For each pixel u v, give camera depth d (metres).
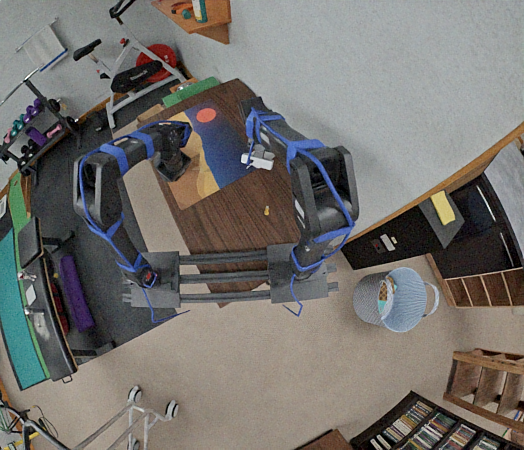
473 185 0.786
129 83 1.541
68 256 1.276
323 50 0.445
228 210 0.746
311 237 0.291
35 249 0.933
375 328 1.254
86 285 1.297
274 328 1.266
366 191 0.638
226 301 0.629
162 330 1.242
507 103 0.152
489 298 0.845
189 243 0.711
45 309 0.829
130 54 1.529
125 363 1.152
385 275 1.049
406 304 1.147
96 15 0.961
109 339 1.191
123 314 1.253
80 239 1.401
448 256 1.135
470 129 0.242
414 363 1.157
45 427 0.811
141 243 1.406
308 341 1.240
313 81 0.562
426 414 0.808
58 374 0.718
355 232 0.826
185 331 1.247
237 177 0.781
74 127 1.560
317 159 0.252
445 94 0.252
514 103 0.140
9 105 0.962
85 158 0.286
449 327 1.221
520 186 0.669
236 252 0.674
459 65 0.194
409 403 0.978
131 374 1.130
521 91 0.118
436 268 1.322
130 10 1.118
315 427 1.043
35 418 0.825
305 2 0.366
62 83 1.273
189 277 0.648
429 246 0.648
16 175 1.504
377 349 1.209
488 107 0.188
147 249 1.395
